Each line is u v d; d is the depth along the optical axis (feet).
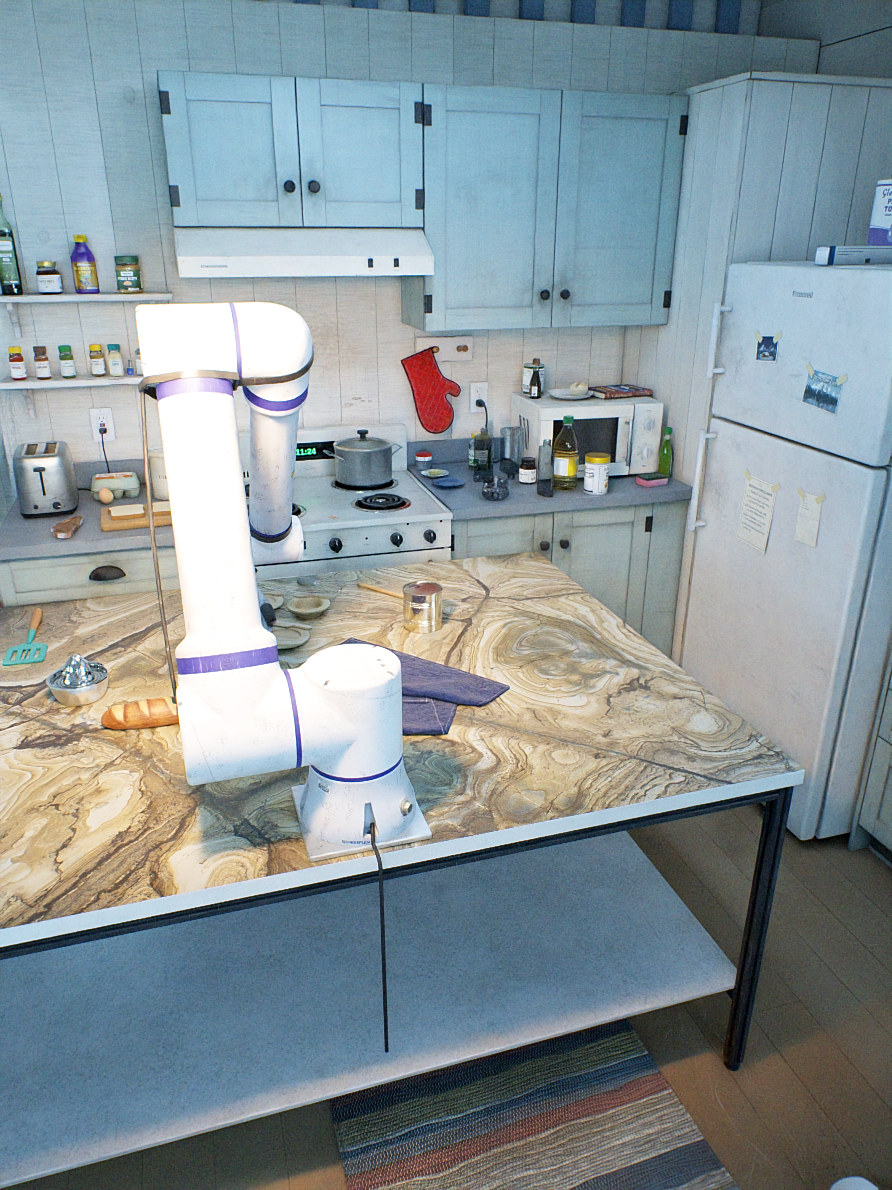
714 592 9.629
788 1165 5.773
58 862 4.610
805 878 8.355
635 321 10.103
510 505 9.433
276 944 6.570
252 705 4.340
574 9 10.792
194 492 4.349
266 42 8.962
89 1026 5.887
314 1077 5.532
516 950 6.517
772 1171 5.736
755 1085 6.316
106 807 5.054
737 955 7.459
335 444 10.028
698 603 9.965
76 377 9.428
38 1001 6.079
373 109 8.543
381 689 4.465
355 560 9.072
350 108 8.482
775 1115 6.101
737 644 9.316
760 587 8.824
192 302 9.663
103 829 4.867
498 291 9.549
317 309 10.065
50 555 8.257
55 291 8.984
